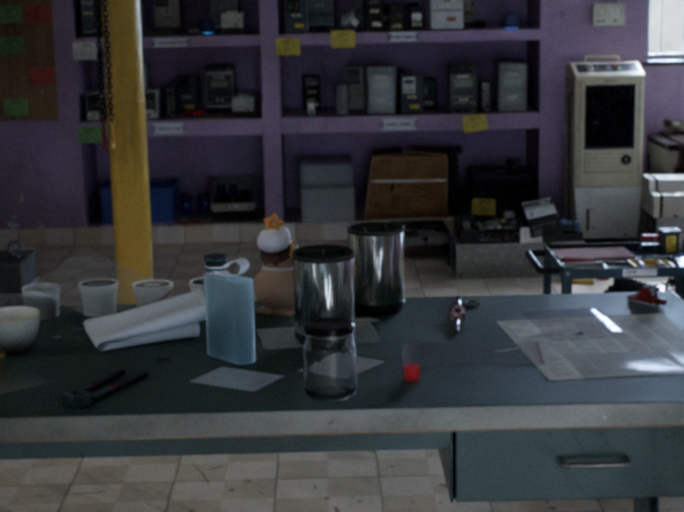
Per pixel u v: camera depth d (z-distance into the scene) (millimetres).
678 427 2300
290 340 2674
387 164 7736
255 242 7726
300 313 2614
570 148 7371
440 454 2534
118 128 5079
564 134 7665
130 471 4265
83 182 7683
